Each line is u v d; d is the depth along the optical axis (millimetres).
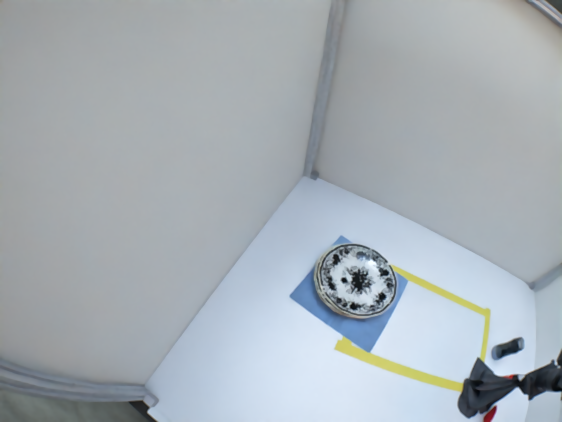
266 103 464
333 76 657
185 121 292
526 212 554
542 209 501
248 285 659
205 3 201
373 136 737
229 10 240
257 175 587
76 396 179
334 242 782
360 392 477
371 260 703
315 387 486
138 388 383
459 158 615
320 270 651
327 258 685
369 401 459
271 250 743
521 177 506
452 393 446
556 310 465
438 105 550
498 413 353
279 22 348
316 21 458
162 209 326
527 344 505
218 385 466
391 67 549
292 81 517
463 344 551
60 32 83
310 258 736
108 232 240
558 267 534
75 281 202
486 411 368
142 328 369
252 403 446
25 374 101
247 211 627
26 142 104
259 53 355
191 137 319
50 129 124
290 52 440
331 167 918
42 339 149
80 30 100
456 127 559
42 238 147
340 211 875
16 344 104
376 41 515
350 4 465
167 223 349
